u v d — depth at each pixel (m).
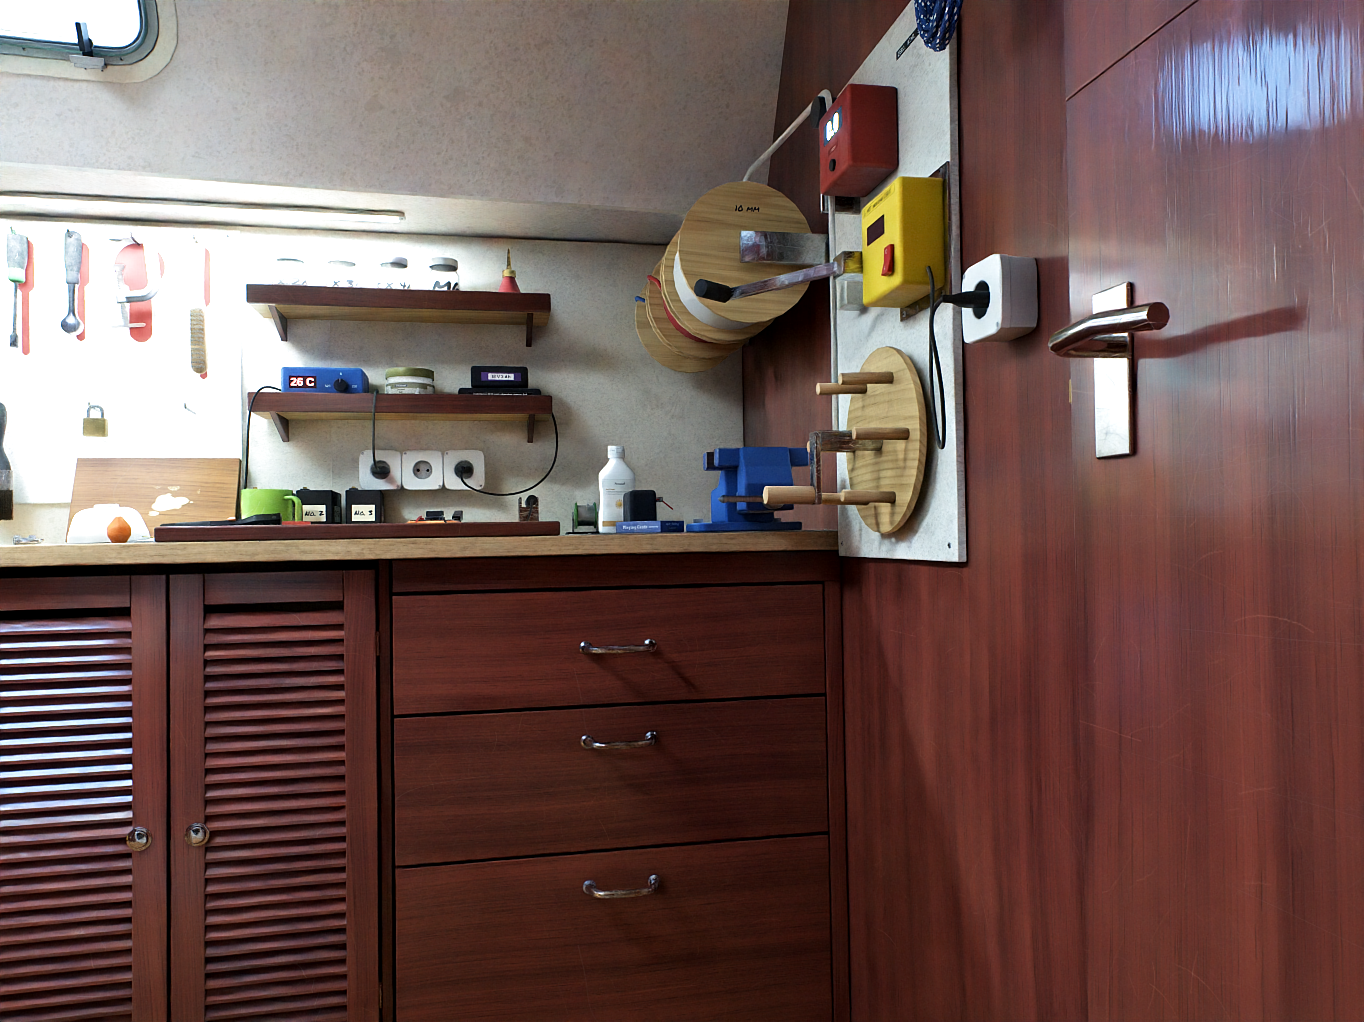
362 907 1.401
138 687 1.349
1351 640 0.477
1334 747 0.487
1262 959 0.536
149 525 1.834
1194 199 0.577
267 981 1.375
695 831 1.494
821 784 1.534
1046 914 0.986
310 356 1.965
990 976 1.101
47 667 1.339
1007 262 0.974
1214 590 0.565
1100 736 0.673
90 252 1.878
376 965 1.403
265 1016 1.382
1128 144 0.636
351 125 1.721
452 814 1.424
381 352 1.991
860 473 1.357
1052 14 0.955
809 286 1.686
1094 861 0.682
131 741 1.358
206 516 1.858
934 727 1.229
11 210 1.852
